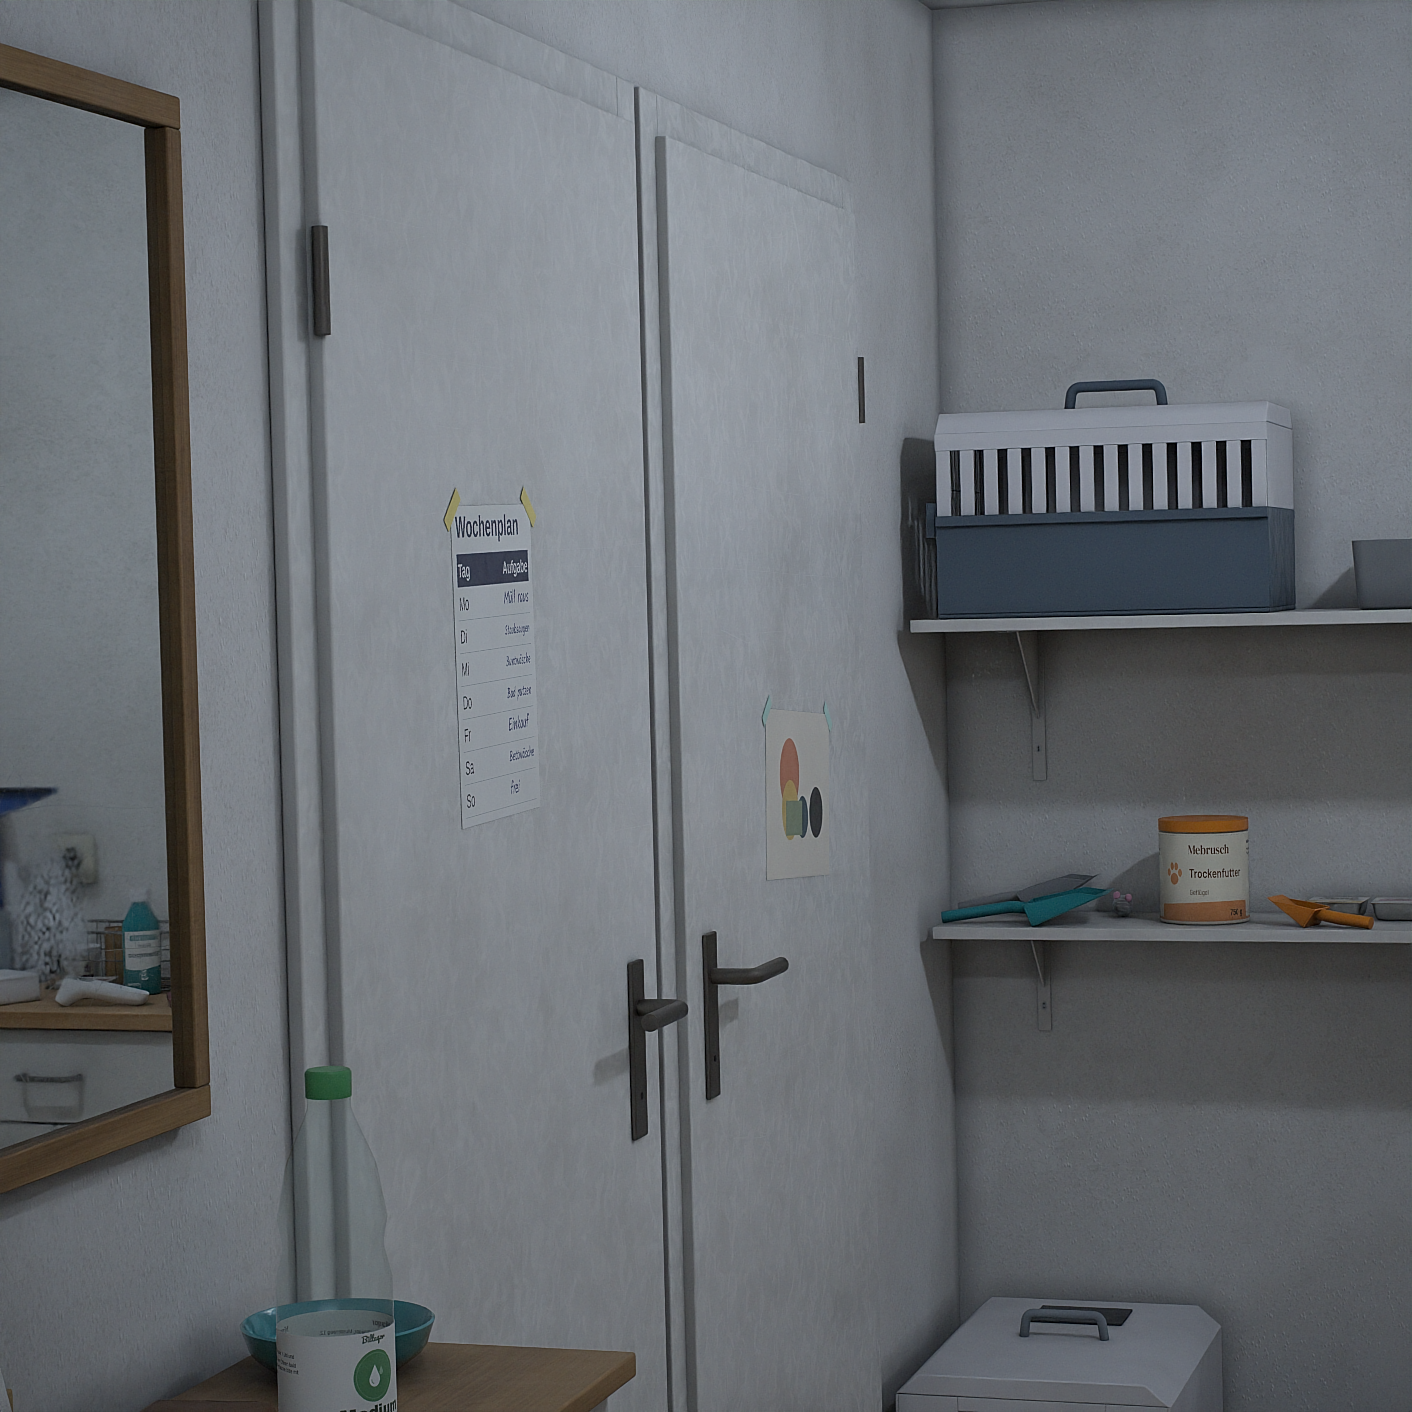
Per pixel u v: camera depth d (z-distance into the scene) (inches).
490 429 120.03
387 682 110.27
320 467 105.79
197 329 99.24
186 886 96.41
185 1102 95.87
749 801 152.24
